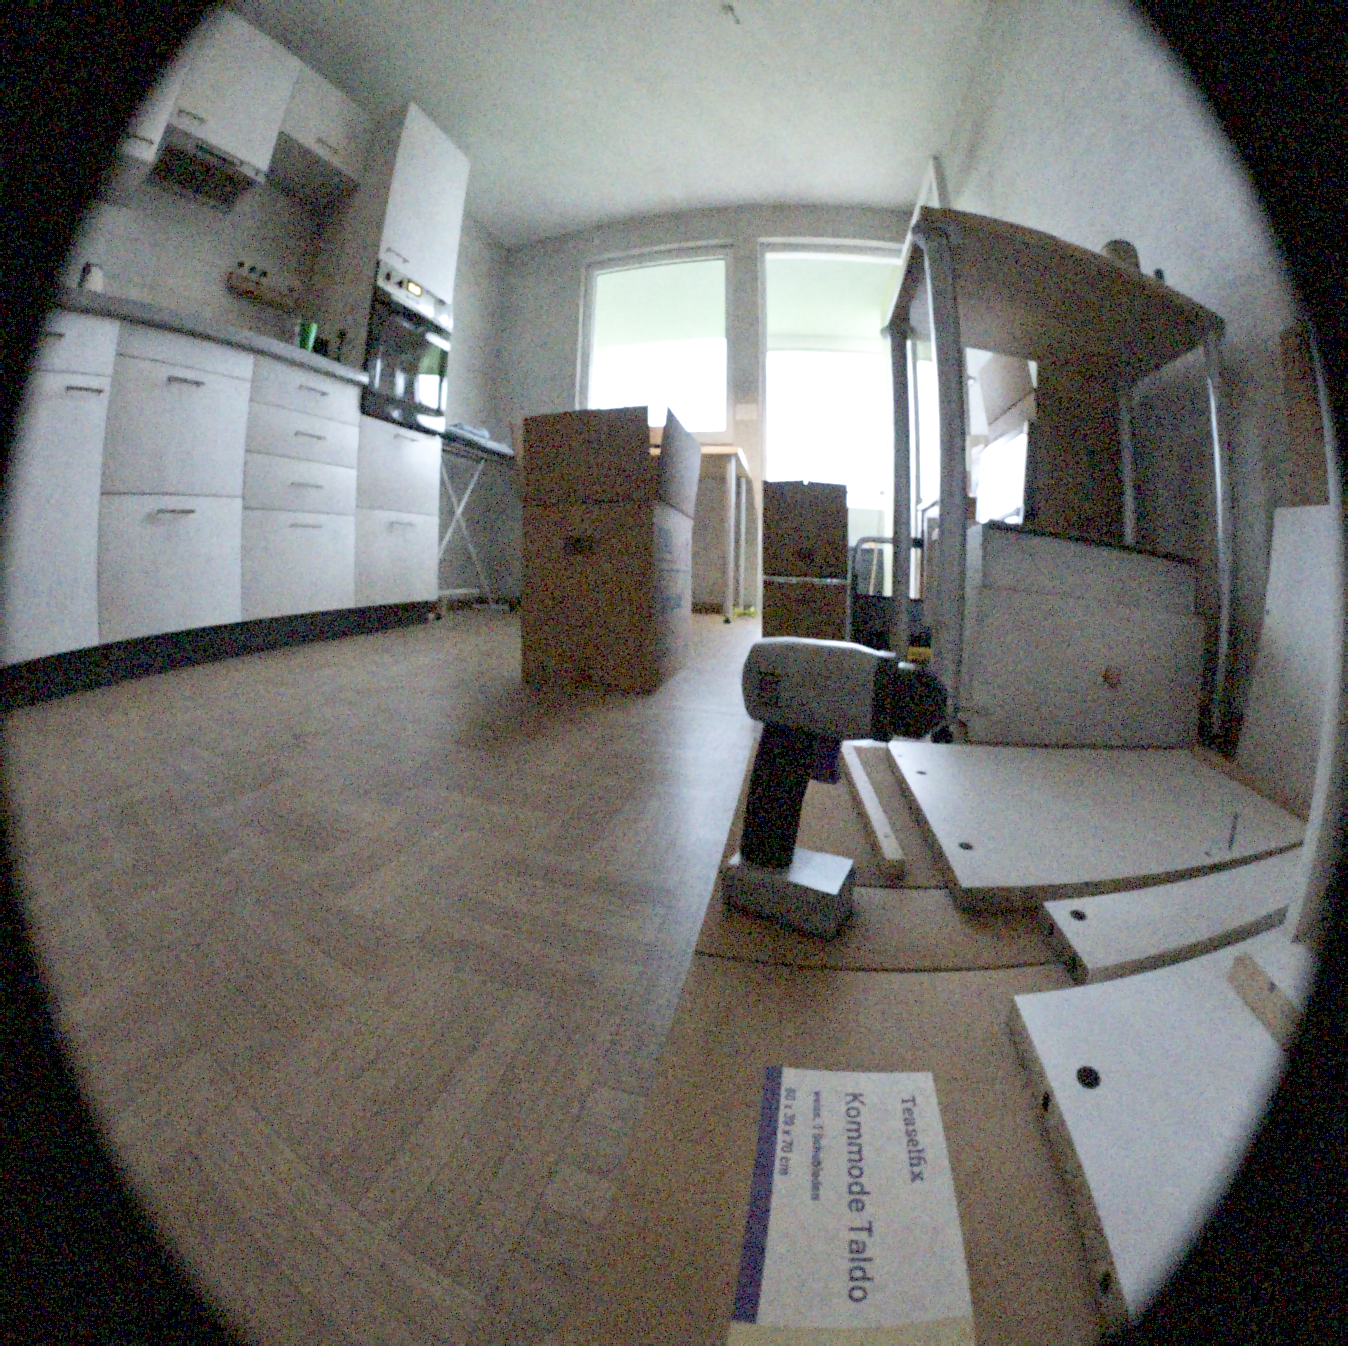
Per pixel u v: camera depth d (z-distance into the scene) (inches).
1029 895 12.66
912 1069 8.29
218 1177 4.00
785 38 67.35
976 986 10.15
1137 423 37.26
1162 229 25.08
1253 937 6.44
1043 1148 5.62
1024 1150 5.76
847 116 85.28
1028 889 12.66
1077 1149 4.80
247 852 13.75
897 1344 3.55
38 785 10.51
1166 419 31.70
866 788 21.24
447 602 133.14
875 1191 5.99
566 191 118.41
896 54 64.29
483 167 103.16
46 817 9.06
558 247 139.11
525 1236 5.52
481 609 140.94
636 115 91.81
